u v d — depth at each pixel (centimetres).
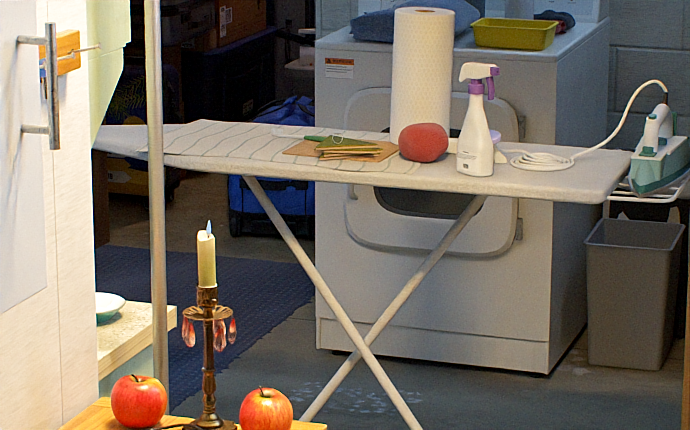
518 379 551.7
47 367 257.5
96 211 678.5
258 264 662.1
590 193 386.0
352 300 561.6
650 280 550.7
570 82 542.9
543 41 529.0
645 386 546.2
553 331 549.5
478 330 551.1
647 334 555.5
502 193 391.8
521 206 538.0
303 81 778.6
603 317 557.9
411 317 556.8
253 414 251.2
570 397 537.6
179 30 743.3
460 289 549.9
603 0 578.2
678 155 400.6
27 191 215.8
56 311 258.6
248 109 821.4
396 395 427.1
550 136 530.5
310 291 632.0
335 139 414.3
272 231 690.2
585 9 575.1
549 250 538.5
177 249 681.5
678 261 570.1
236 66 799.4
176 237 696.7
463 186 394.1
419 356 560.2
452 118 534.6
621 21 600.8
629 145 609.5
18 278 215.6
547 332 544.5
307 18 852.7
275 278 646.2
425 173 399.3
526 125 532.0
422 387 545.3
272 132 432.9
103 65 282.4
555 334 552.4
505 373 556.6
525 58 526.9
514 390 543.0
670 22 596.0
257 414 250.9
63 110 255.6
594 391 542.2
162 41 739.2
